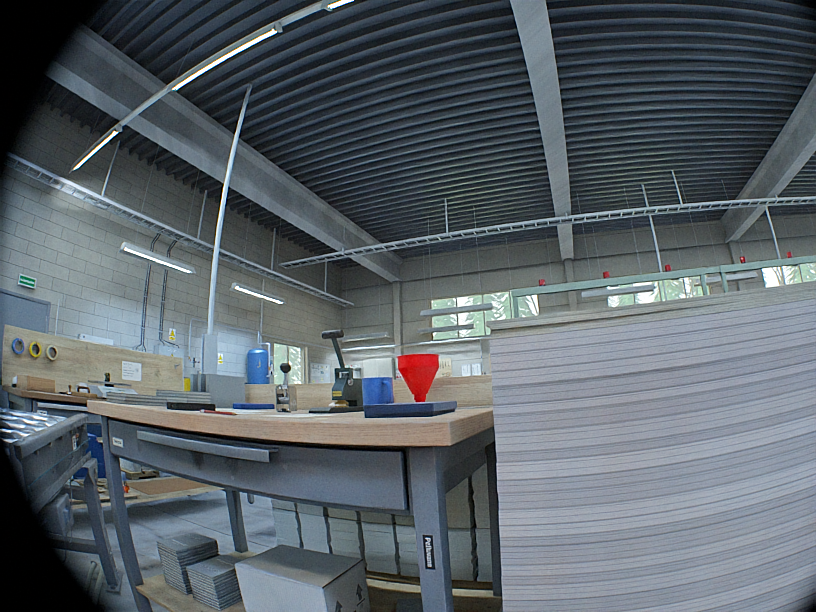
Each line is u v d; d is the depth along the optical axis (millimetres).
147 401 1050
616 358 580
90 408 919
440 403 827
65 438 983
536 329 620
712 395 527
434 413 790
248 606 843
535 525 561
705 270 3768
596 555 523
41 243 3700
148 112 3991
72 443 1061
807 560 400
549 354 608
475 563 1480
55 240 3969
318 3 2819
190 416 771
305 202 7872
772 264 3541
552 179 6684
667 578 481
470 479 1557
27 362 1681
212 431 746
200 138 5044
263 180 6583
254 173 6340
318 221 8308
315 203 8144
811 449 452
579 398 584
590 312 607
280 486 723
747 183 7766
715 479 498
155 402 1084
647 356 567
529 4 3120
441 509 650
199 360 6969
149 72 3774
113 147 4995
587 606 505
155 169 6044
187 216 6926
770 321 518
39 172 3528
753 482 477
